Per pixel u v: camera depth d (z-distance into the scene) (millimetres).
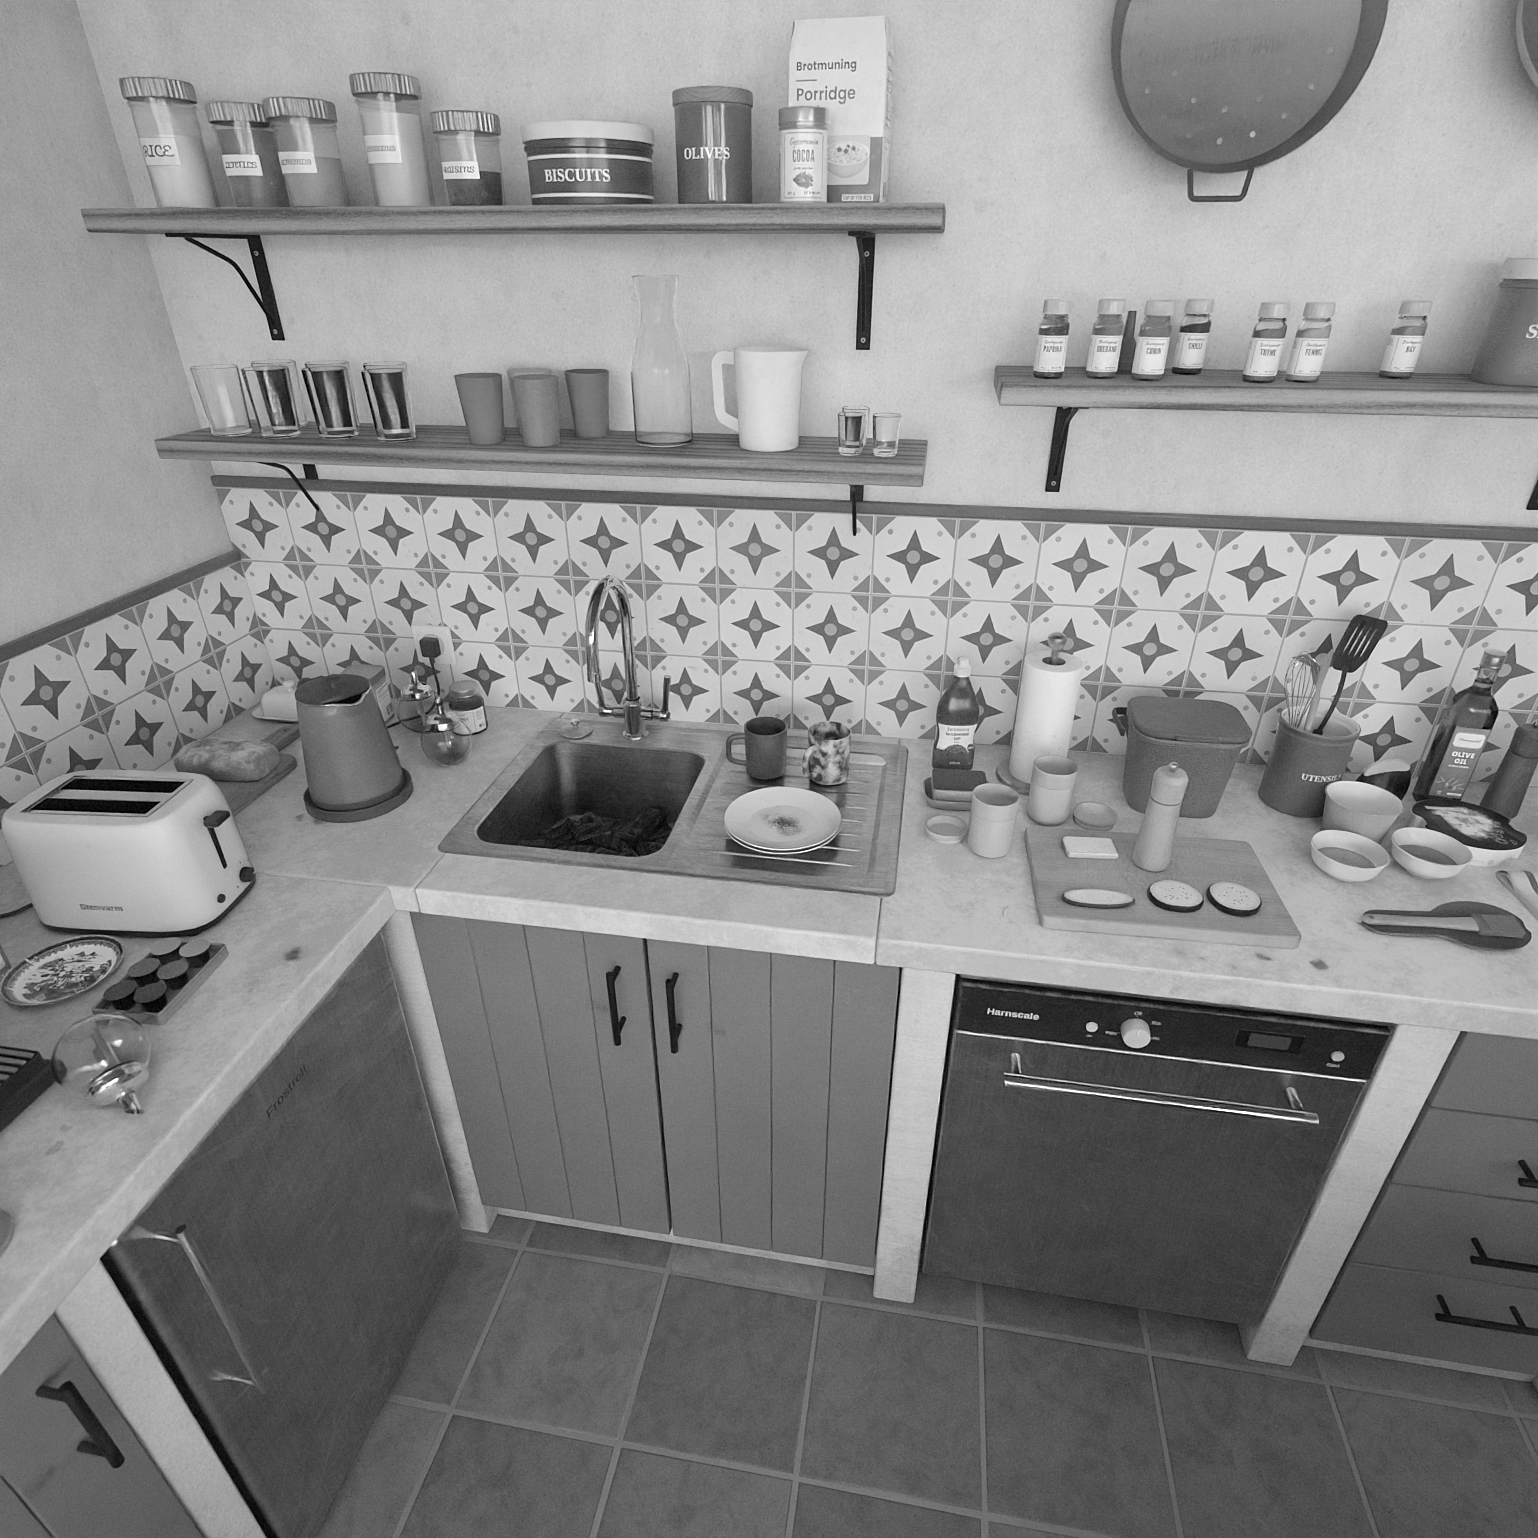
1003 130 1363
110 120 1560
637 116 1431
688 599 1797
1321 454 1501
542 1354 1702
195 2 1456
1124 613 1668
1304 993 1241
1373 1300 1550
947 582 1695
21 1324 867
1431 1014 1223
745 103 1281
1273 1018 1302
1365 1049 1299
